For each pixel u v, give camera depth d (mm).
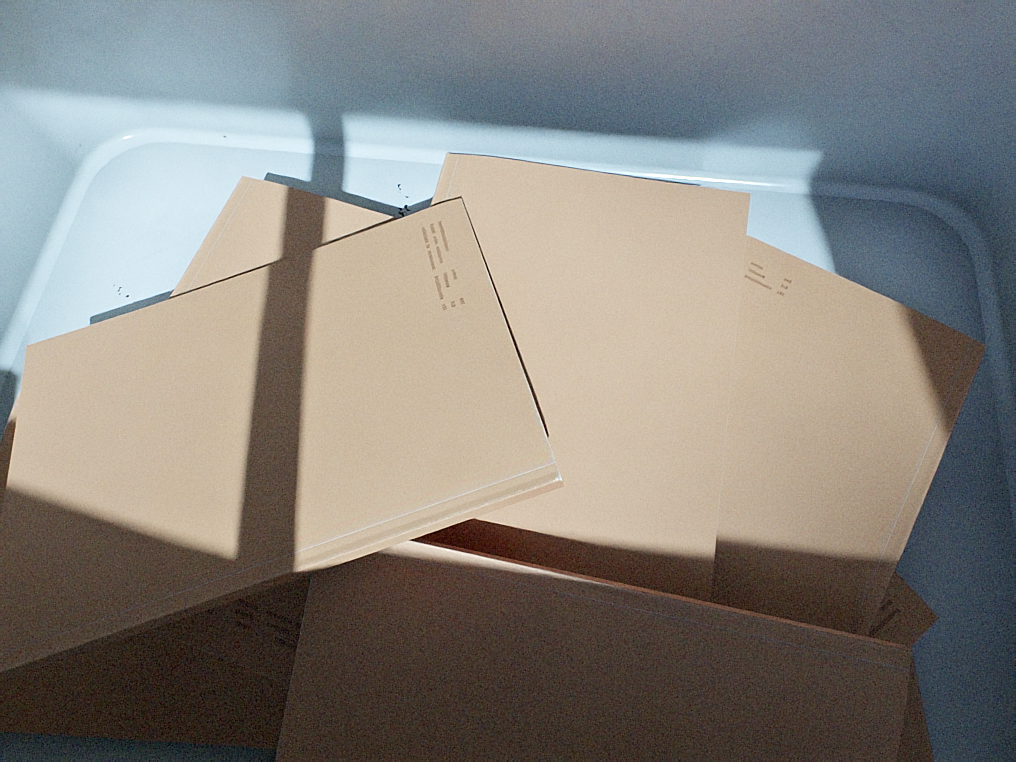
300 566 225
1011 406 320
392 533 225
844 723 222
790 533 266
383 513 229
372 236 300
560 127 354
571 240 304
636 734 229
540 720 232
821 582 259
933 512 306
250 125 381
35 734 280
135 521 244
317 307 283
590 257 301
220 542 234
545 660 233
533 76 324
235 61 338
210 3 307
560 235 305
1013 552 299
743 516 269
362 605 240
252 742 268
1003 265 338
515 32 302
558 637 233
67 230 372
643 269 298
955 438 318
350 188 379
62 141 367
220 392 269
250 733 269
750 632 227
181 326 292
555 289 296
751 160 360
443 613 237
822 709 223
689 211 307
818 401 285
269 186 336
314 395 259
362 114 362
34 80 339
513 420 237
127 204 378
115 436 266
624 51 305
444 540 258
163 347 287
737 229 303
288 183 381
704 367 281
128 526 243
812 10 276
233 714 271
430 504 228
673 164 370
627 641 230
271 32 318
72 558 241
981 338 337
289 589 266
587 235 305
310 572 230
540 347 286
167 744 277
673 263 299
